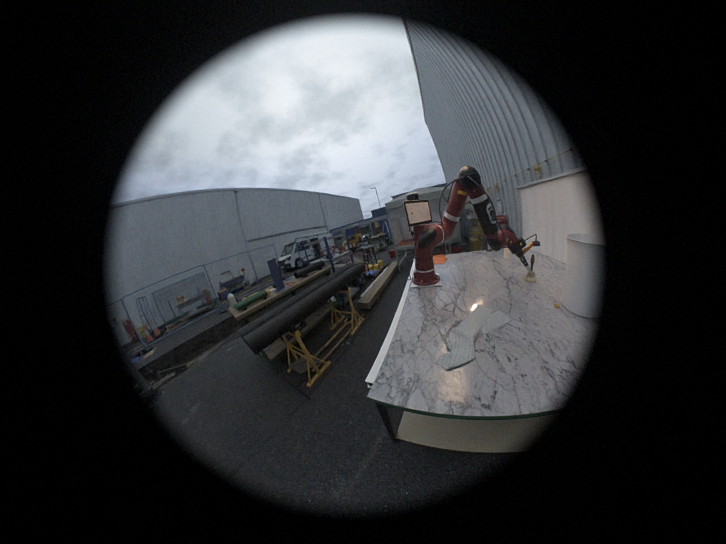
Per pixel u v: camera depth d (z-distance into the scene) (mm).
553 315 221
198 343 2306
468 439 277
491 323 379
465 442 271
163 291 3577
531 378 138
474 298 564
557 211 363
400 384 320
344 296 2790
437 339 437
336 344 1596
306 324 1884
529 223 714
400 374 354
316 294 1401
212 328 2792
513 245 493
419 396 265
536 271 481
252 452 393
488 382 208
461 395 217
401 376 346
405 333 527
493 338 321
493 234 506
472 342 343
